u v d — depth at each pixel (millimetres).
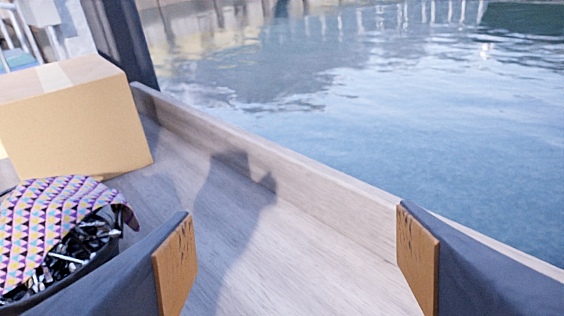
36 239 423
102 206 494
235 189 649
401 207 114
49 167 680
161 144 856
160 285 90
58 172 690
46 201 438
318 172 502
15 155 648
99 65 773
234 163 695
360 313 402
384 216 432
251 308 427
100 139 709
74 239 467
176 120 849
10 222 420
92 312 64
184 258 109
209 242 536
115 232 443
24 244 419
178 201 640
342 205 486
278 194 608
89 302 65
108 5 2436
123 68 2600
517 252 336
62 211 432
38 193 445
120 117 716
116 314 70
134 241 562
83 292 69
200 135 772
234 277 471
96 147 710
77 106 673
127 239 568
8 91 682
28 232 422
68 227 431
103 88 685
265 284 455
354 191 457
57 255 437
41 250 423
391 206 419
